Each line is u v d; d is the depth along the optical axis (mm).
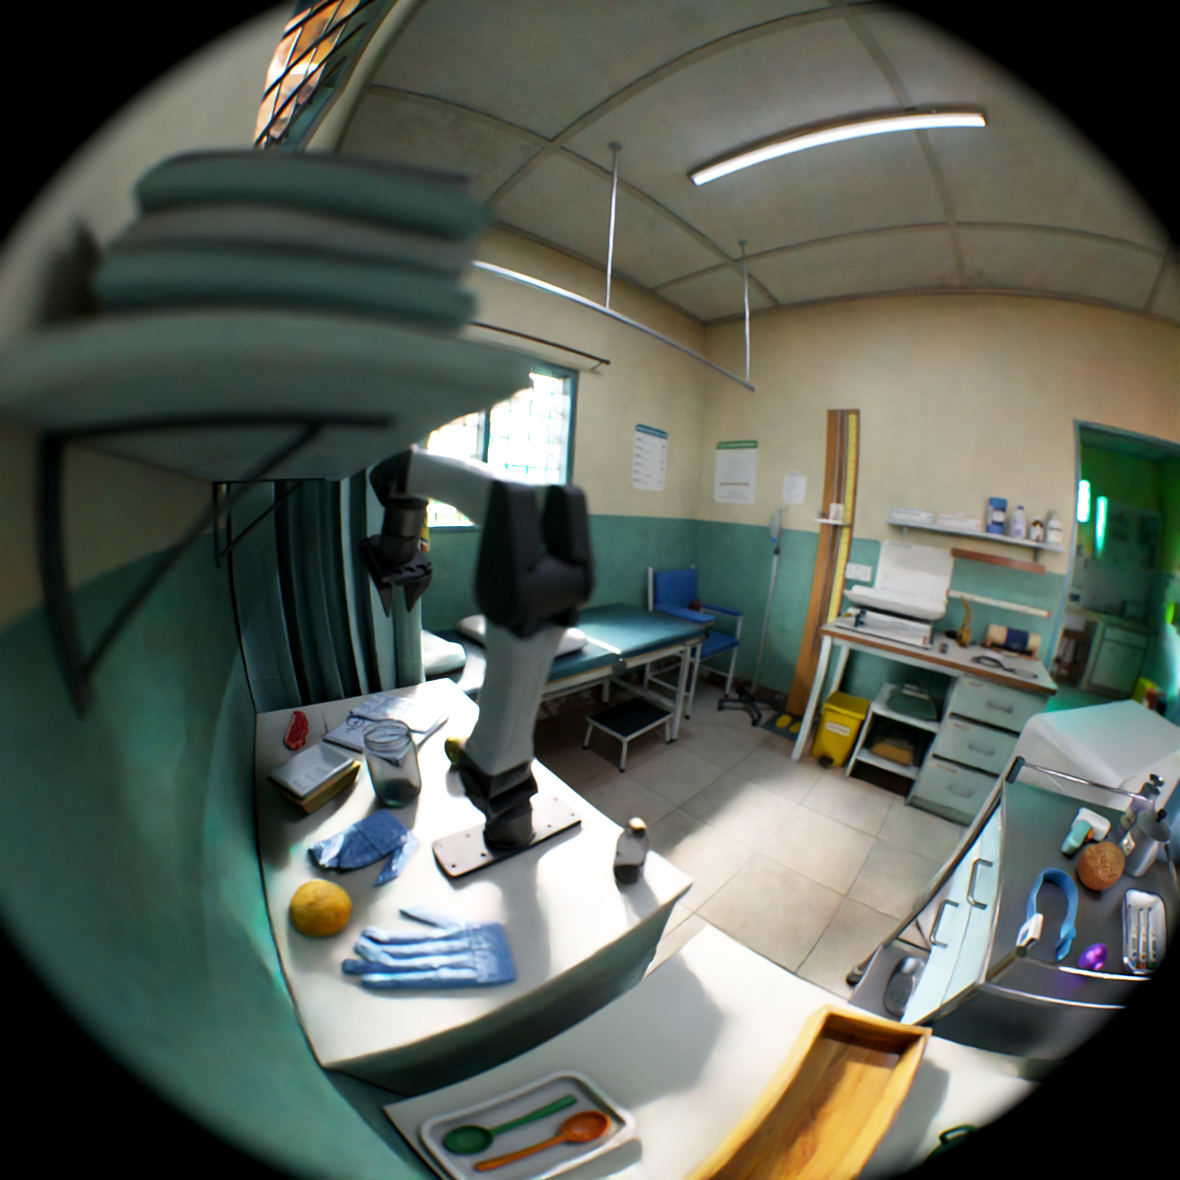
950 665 1236
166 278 64
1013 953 119
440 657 1232
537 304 1677
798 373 2069
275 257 95
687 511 2753
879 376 1697
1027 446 1150
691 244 1532
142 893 79
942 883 498
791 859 1194
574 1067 197
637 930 334
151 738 171
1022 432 1154
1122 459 1674
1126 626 1652
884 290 1489
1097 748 393
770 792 1622
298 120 243
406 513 476
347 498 740
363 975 219
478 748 406
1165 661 1067
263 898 266
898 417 1674
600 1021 261
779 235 1303
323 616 725
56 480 75
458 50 314
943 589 1620
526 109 651
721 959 343
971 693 1170
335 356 99
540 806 513
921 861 1019
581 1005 339
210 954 104
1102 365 650
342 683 833
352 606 782
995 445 1290
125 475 163
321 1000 172
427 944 271
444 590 1738
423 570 560
